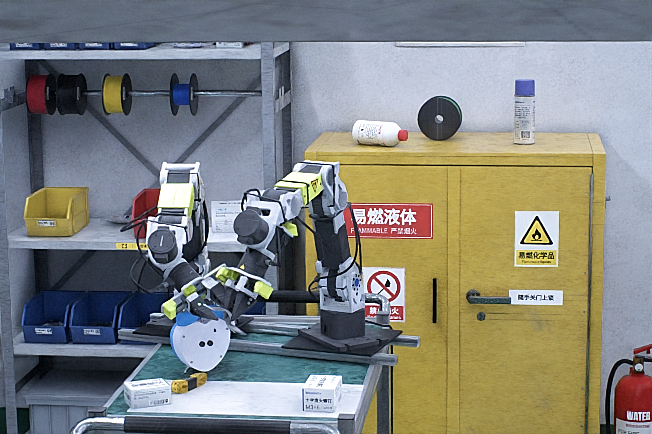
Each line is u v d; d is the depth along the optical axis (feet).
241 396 9.923
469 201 15.120
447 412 15.536
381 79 16.560
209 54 15.381
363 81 16.588
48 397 16.434
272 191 10.011
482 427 15.533
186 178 10.677
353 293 10.796
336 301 11.028
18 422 17.814
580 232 15.041
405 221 15.236
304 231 16.979
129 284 17.346
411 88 16.538
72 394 16.469
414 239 15.260
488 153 15.009
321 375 9.837
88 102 17.012
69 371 17.328
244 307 9.816
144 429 8.977
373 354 10.599
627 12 1.304
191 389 10.069
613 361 16.818
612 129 16.352
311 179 10.200
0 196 15.921
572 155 14.911
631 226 16.519
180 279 10.086
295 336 11.370
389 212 15.239
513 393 15.427
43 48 15.818
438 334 15.410
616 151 16.390
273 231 9.807
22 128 17.162
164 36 1.358
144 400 9.700
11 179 17.289
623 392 15.930
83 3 1.362
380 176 15.185
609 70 16.241
